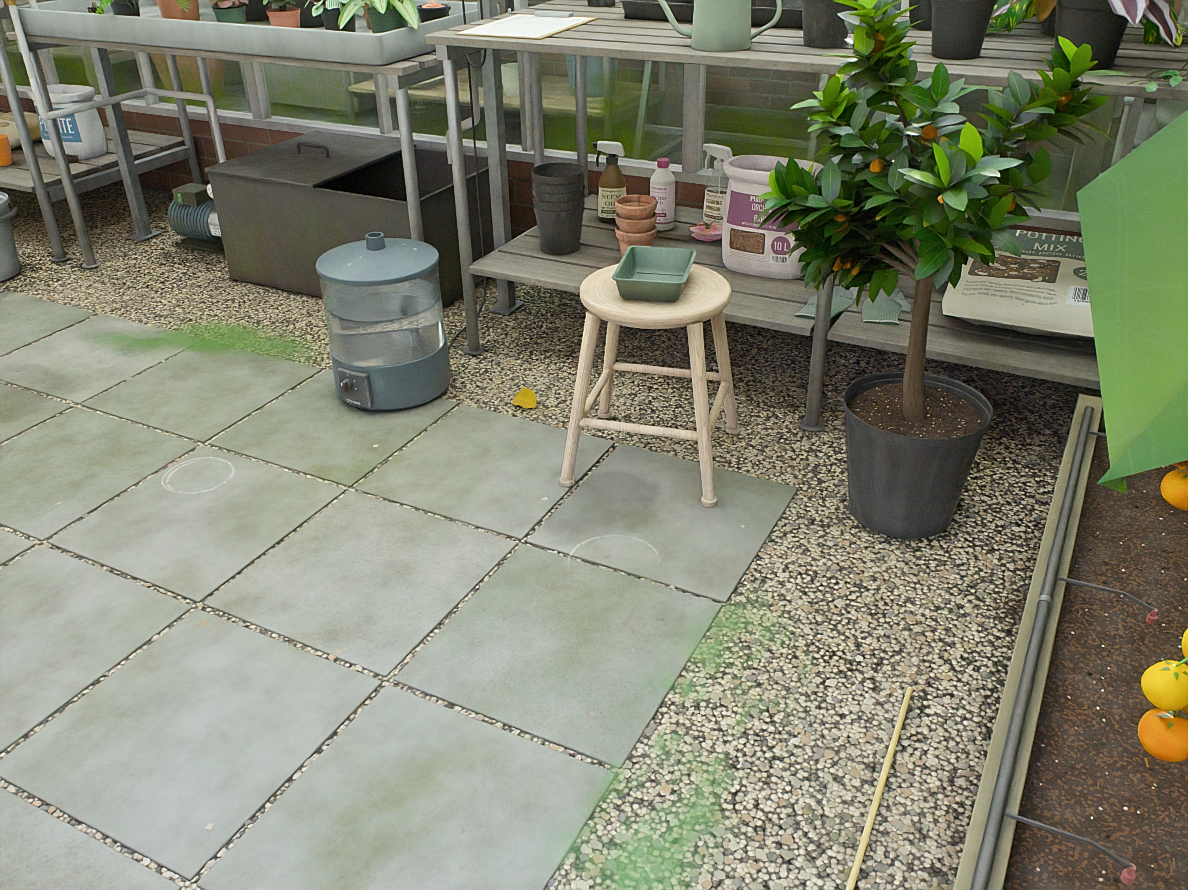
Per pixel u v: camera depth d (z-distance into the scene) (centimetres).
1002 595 192.9
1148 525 166.9
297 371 280.1
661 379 272.3
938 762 158.8
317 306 320.3
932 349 223.8
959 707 168.6
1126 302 11.7
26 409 264.5
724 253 266.1
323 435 249.6
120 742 165.3
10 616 193.2
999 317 221.4
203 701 172.8
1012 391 262.2
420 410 259.5
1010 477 227.7
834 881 141.2
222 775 159.0
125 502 225.8
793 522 214.1
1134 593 151.3
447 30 273.1
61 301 328.5
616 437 246.6
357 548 209.4
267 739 165.2
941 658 178.6
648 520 215.6
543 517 218.1
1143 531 165.3
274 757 161.9
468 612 191.3
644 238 263.5
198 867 144.8
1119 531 165.7
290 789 156.3
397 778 157.7
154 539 213.5
